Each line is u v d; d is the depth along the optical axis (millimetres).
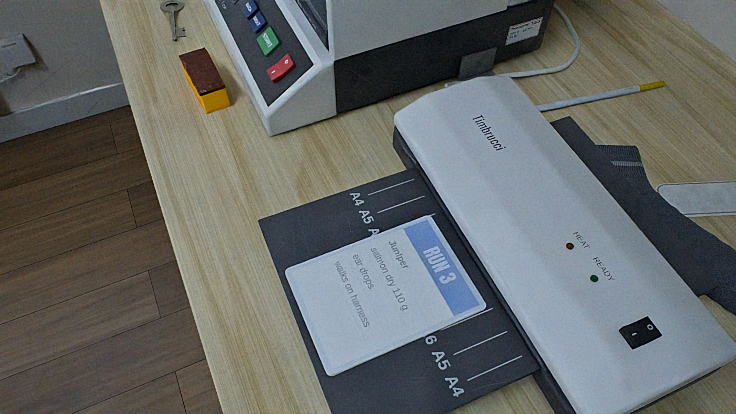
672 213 589
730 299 532
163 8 804
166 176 630
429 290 506
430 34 641
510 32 696
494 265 496
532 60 747
